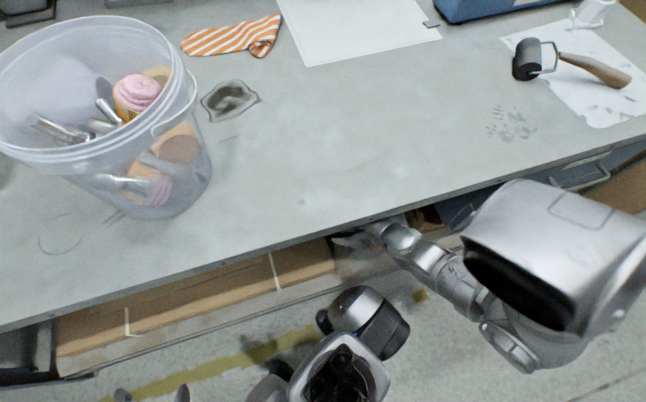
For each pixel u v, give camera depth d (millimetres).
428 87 557
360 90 552
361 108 532
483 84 562
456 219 741
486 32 629
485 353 1133
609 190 1215
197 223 432
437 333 1159
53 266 403
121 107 380
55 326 1004
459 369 1108
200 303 975
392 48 603
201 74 566
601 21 635
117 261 407
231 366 1105
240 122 516
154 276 398
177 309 967
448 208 752
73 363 957
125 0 643
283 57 589
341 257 1118
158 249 415
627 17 656
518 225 158
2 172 467
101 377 1086
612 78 539
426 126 516
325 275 1088
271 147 493
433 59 591
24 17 624
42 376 921
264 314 1072
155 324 947
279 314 1187
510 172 476
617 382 1094
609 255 137
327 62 583
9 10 610
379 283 1244
